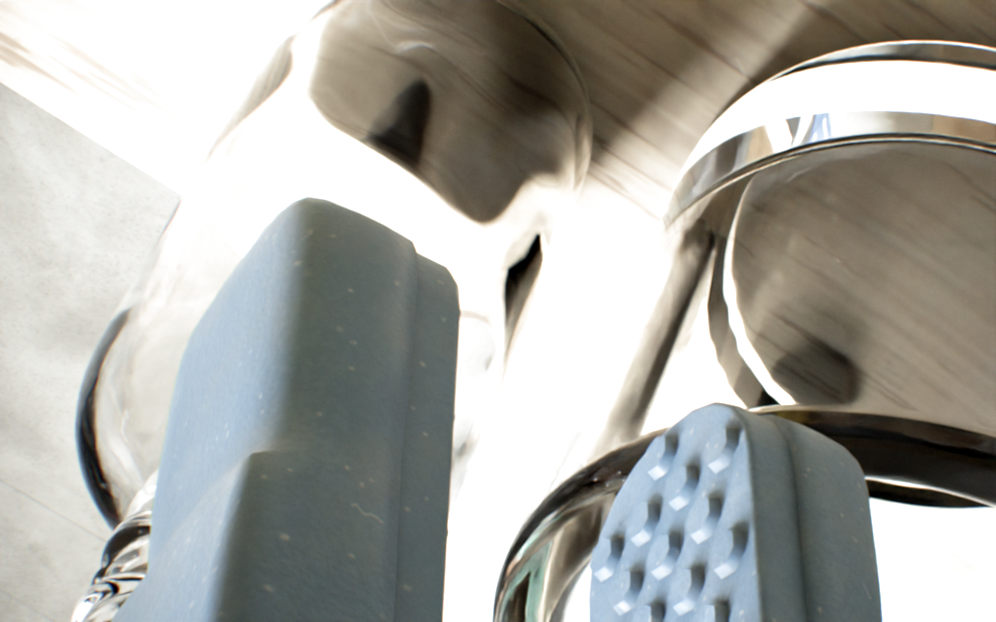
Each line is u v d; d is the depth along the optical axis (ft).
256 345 0.379
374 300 0.386
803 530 0.420
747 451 0.429
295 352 0.371
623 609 0.445
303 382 0.366
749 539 0.414
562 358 0.932
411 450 0.370
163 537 0.381
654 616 0.430
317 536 0.341
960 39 0.784
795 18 0.793
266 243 0.402
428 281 0.403
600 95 0.835
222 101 0.877
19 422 5.613
